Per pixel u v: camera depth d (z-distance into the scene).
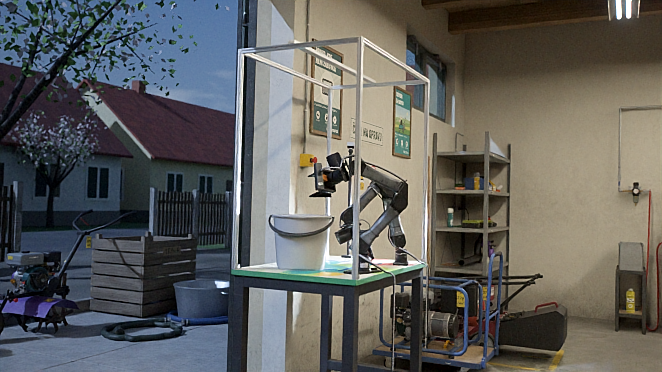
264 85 3.530
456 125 6.673
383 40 4.699
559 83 6.520
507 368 4.227
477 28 6.206
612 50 6.306
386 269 2.859
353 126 4.198
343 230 3.033
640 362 4.483
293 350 3.480
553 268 6.468
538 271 6.533
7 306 4.909
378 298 4.648
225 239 14.387
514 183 6.680
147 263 5.683
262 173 3.511
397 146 4.973
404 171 5.157
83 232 5.357
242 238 3.547
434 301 4.771
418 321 3.223
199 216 13.565
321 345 3.465
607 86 6.313
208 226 13.857
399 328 4.207
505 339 4.491
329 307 3.462
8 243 9.375
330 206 3.894
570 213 6.418
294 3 3.464
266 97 3.520
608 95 6.305
